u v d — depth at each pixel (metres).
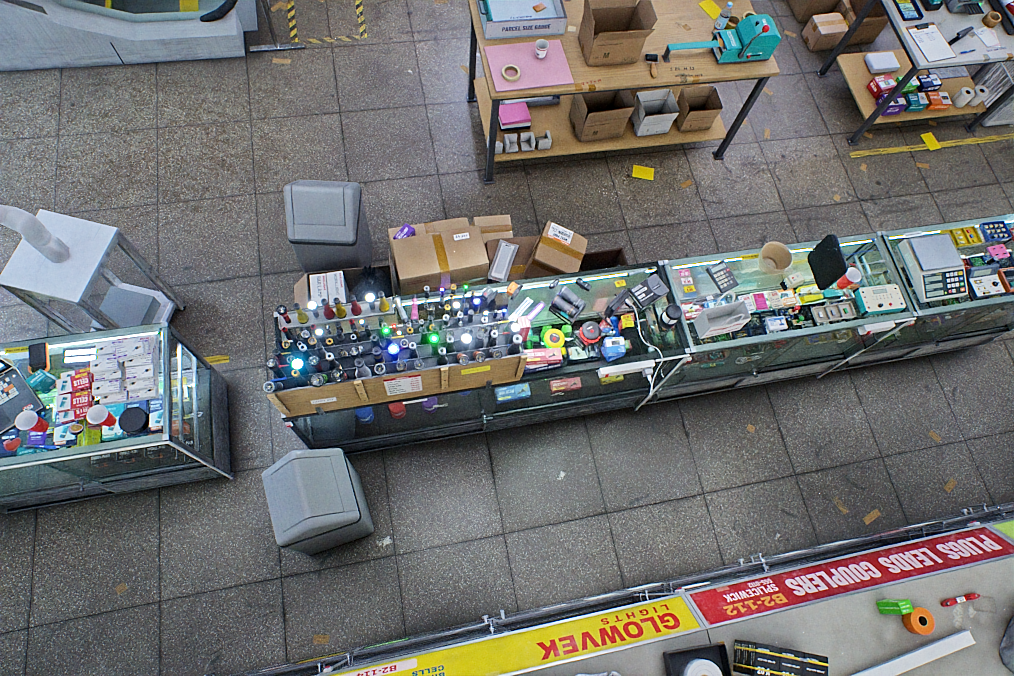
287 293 3.984
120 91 4.399
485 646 2.200
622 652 2.134
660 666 2.130
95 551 3.352
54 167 4.139
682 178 4.608
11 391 2.685
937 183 4.831
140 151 4.245
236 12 4.747
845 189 4.722
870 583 2.320
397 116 4.555
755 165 4.718
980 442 4.086
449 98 4.659
